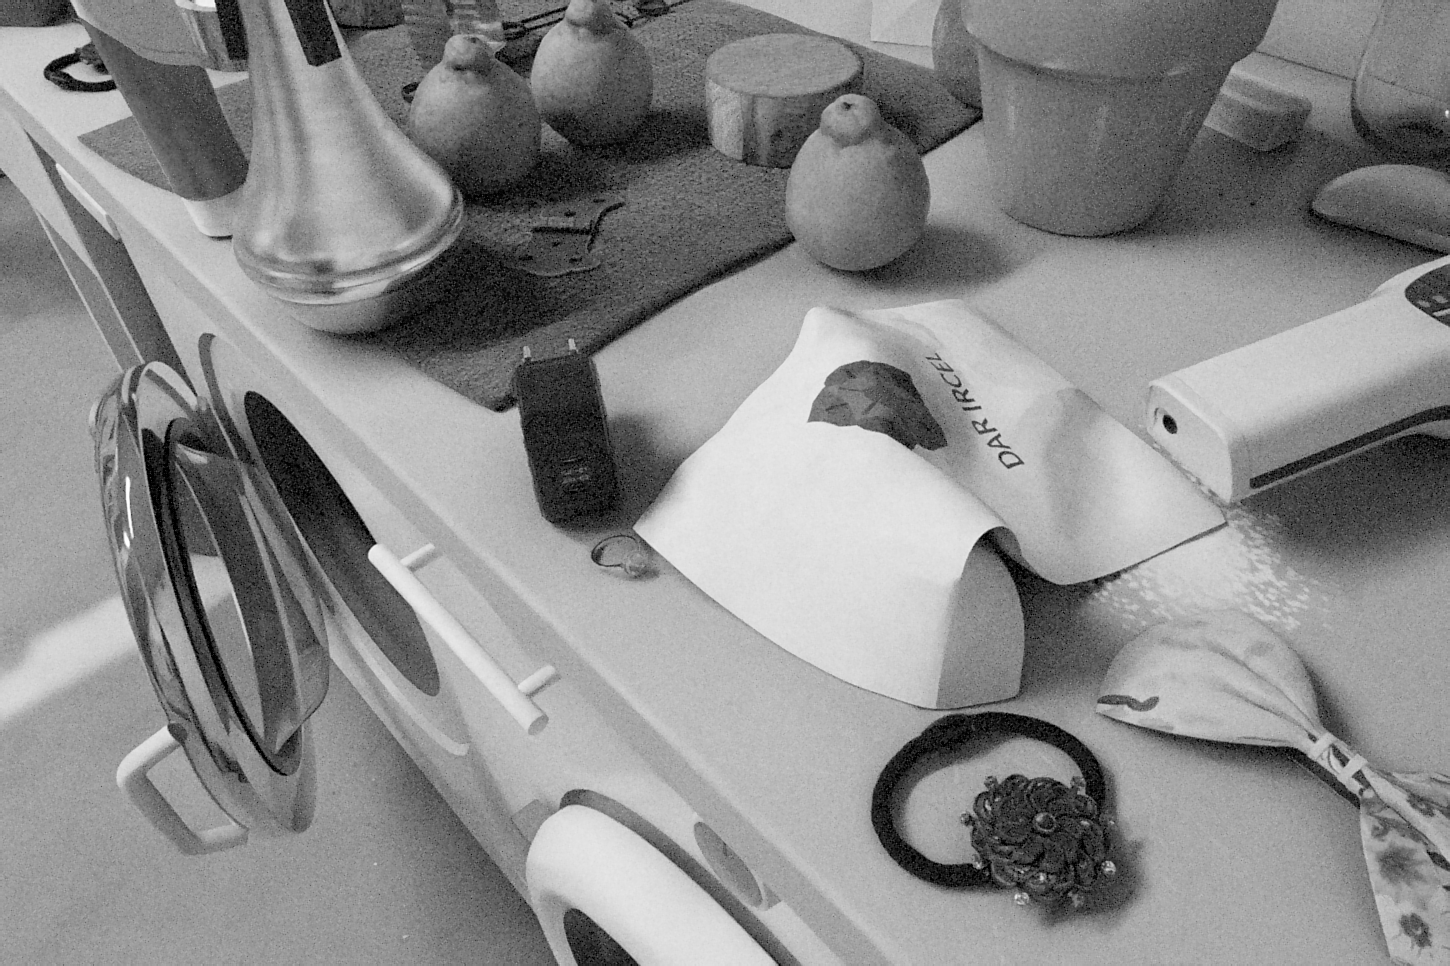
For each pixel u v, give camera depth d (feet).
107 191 2.028
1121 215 1.750
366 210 1.490
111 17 1.561
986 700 1.133
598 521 1.348
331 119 1.441
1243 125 1.991
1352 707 1.121
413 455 1.447
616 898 1.875
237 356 3.075
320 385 1.563
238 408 3.523
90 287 5.263
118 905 4.085
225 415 3.706
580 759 2.100
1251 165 1.948
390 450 1.456
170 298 3.274
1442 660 1.160
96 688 4.816
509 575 1.290
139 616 2.547
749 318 1.652
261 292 1.743
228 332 1.818
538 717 1.608
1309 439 1.199
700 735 1.120
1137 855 1.012
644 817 1.954
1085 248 1.766
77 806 4.393
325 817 4.325
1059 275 1.712
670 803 1.786
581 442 1.248
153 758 2.594
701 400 1.513
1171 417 1.248
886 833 1.016
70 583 5.276
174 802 4.393
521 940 3.944
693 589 1.263
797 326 1.633
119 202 1.992
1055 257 1.749
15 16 2.591
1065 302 1.658
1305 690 1.073
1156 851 1.014
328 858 4.198
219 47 2.341
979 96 2.041
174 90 1.669
